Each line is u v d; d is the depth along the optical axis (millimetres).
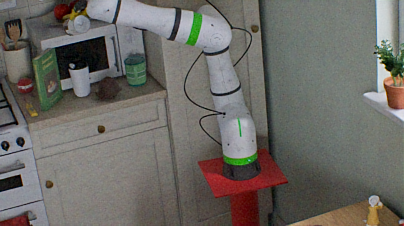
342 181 3179
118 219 3661
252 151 3195
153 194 3683
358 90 2885
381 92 2764
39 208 3446
